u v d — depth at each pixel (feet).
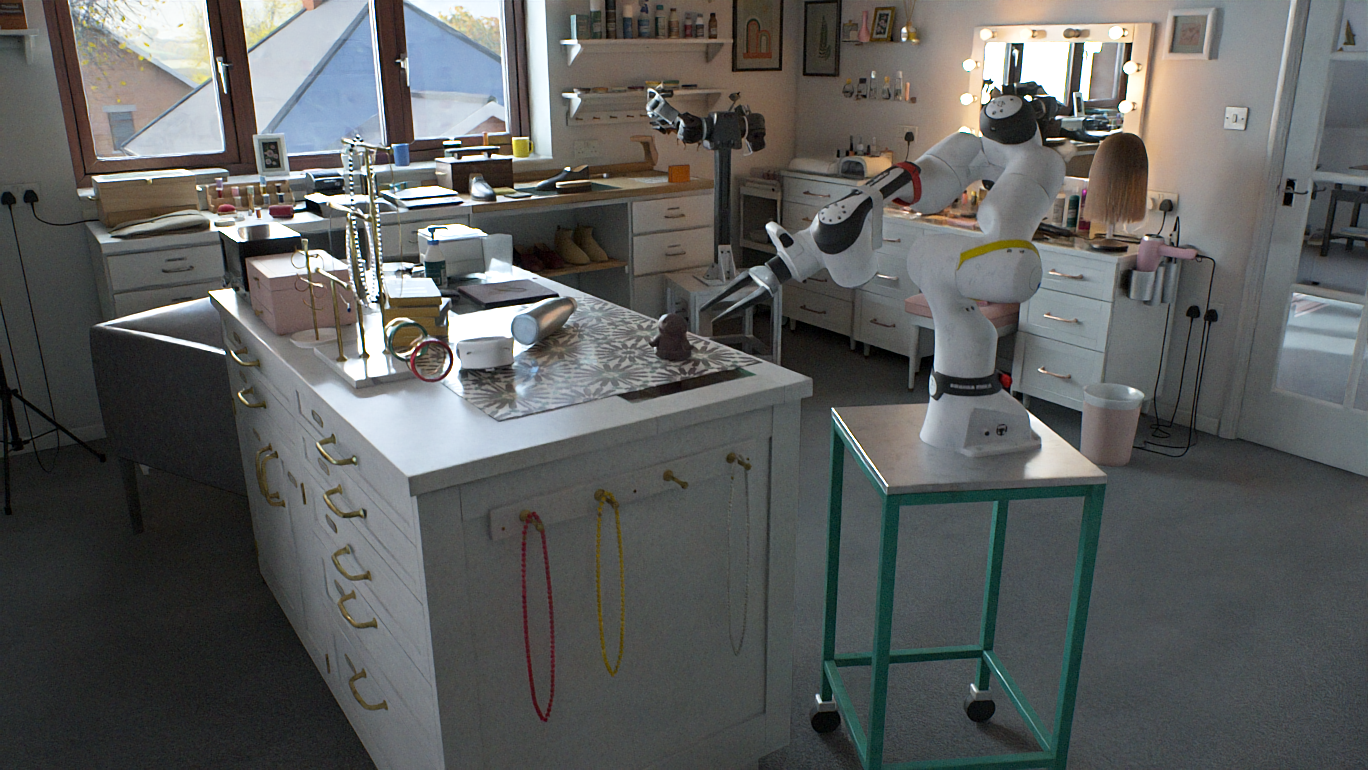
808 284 17.646
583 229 16.138
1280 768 7.264
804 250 6.565
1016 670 8.477
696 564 6.280
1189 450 13.007
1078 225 14.303
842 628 9.128
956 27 15.803
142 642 8.996
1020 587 9.776
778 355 15.656
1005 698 8.114
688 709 6.577
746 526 6.249
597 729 6.172
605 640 6.022
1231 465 12.528
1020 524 11.060
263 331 7.518
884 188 6.284
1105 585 9.789
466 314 7.912
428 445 5.317
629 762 6.400
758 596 6.673
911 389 15.296
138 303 11.976
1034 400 14.899
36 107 12.439
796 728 7.792
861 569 10.153
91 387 13.615
